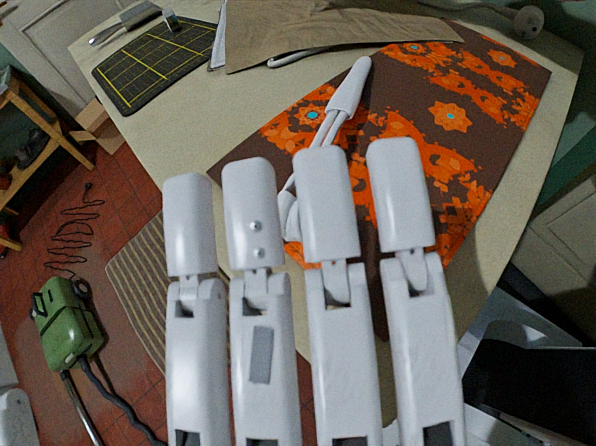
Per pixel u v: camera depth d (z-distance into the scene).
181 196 0.068
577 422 0.143
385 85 0.189
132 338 0.979
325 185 0.063
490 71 0.191
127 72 0.266
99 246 1.191
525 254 0.813
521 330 0.315
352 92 0.167
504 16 0.230
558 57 0.207
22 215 1.420
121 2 1.107
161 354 0.933
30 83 1.080
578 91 0.259
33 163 1.135
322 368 0.054
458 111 0.172
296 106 0.187
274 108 0.195
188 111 0.209
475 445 0.414
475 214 0.138
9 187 1.098
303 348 0.126
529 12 0.193
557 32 0.230
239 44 0.241
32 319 1.045
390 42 0.225
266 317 0.061
